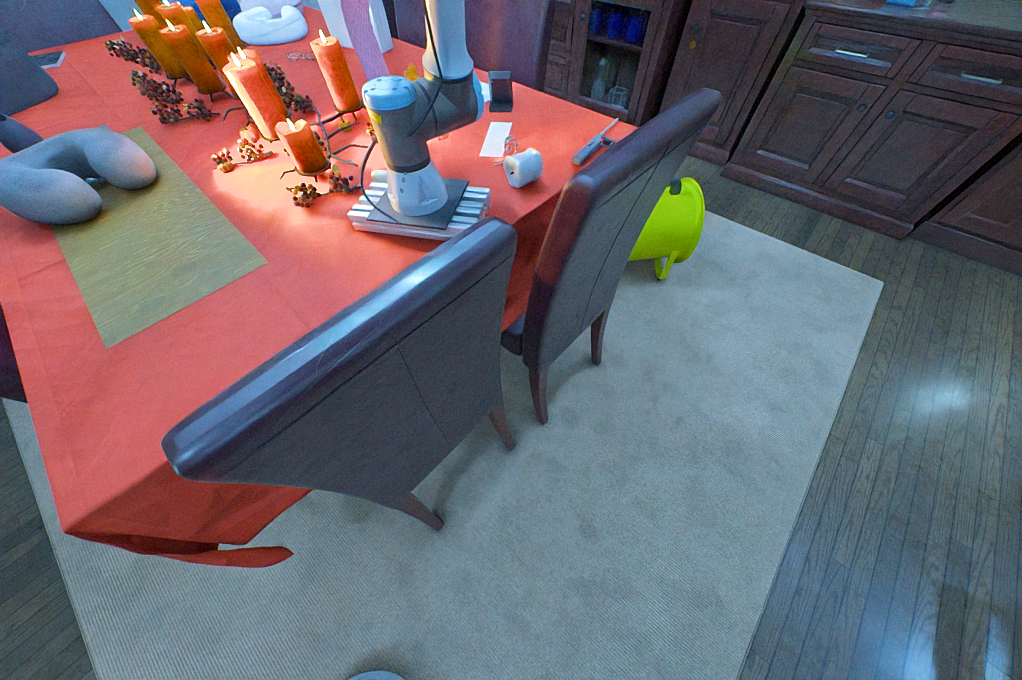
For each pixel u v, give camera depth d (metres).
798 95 1.722
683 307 1.591
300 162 0.811
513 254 0.435
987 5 1.402
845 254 1.773
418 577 1.034
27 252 0.730
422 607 0.994
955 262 1.727
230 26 1.225
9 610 1.012
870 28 1.450
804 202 1.987
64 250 0.730
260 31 1.378
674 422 1.287
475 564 1.050
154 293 0.656
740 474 1.180
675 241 1.462
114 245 0.736
